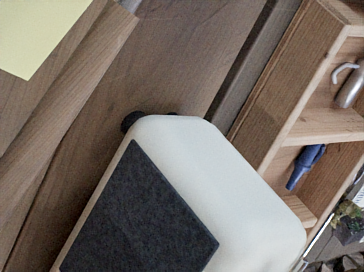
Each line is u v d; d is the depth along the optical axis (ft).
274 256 1.949
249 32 2.237
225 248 1.886
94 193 2.189
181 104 2.269
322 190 3.071
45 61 1.878
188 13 2.048
